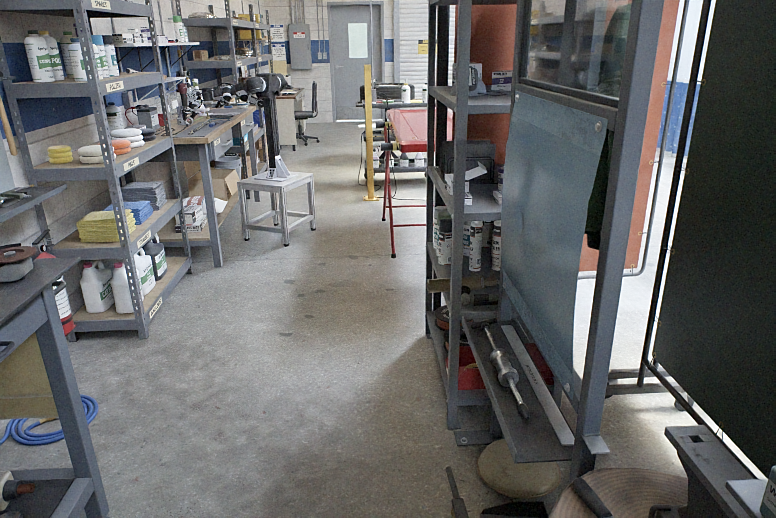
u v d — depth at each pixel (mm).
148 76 3111
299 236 4465
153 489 1956
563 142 1272
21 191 2448
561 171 1272
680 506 1075
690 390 1912
